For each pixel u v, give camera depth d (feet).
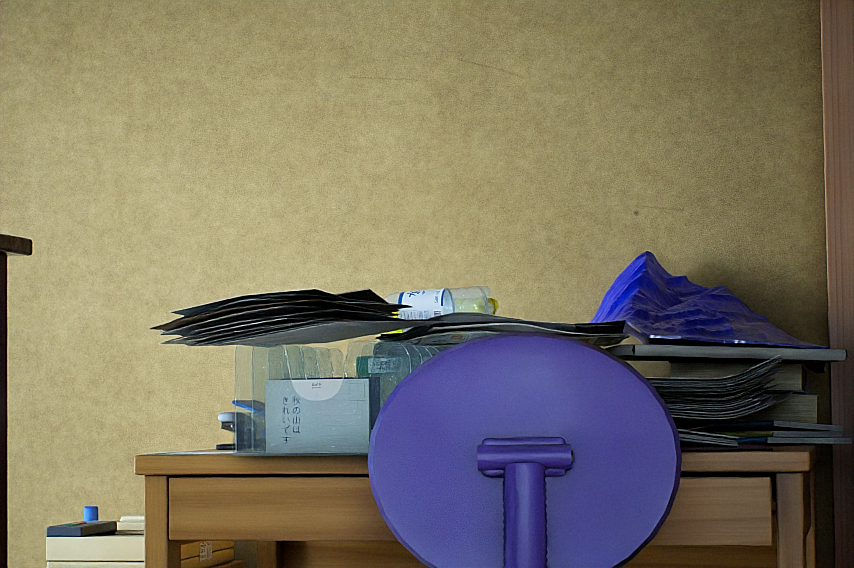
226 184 11.193
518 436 7.559
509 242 10.806
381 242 10.969
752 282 10.497
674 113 10.641
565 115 10.775
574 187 10.741
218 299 11.166
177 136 11.276
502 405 7.570
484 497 7.557
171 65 11.308
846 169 10.298
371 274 10.972
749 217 10.519
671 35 10.668
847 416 10.227
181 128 11.273
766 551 10.206
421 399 7.616
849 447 10.216
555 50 10.807
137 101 11.343
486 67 10.890
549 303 10.737
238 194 11.174
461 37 10.931
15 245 6.756
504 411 7.568
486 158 10.861
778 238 10.479
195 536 9.017
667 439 7.584
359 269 10.989
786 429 9.635
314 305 8.643
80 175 11.397
